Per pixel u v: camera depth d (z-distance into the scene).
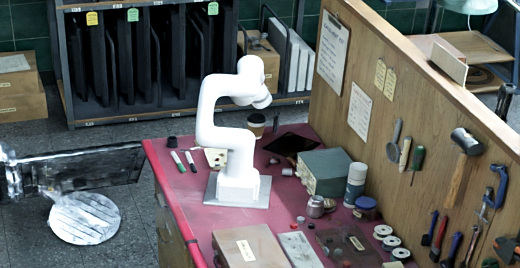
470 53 5.047
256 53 4.691
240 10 4.999
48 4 4.563
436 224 2.311
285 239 2.532
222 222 2.618
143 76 4.565
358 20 2.574
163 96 4.767
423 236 2.354
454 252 2.215
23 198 3.815
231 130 2.604
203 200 2.704
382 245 2.541
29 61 4.529
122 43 4.392
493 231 2.022
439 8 5.399
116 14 4.346
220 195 2.691
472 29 5.596
